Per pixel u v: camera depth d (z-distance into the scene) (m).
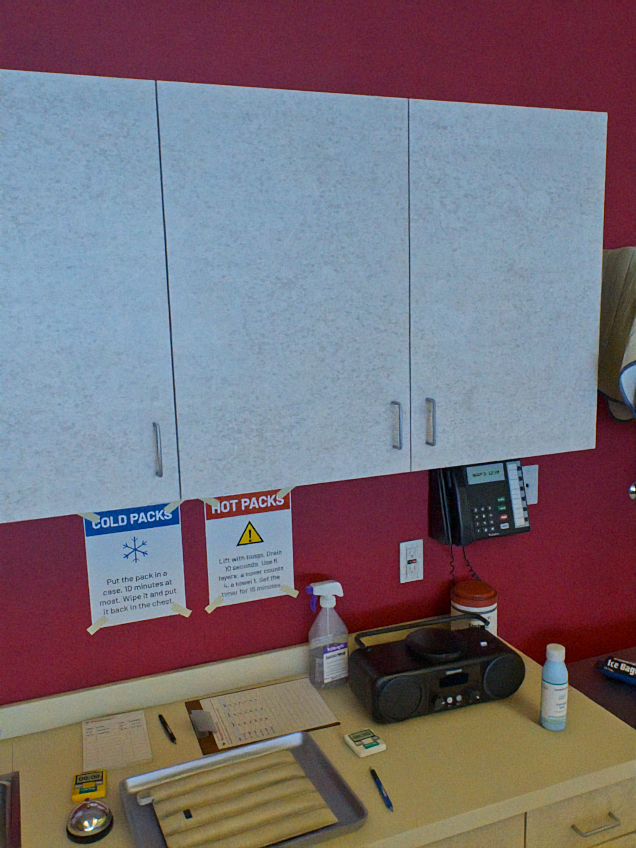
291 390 1.493
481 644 1.798
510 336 1.663
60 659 1.736
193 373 1.416
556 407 1.738
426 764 1.561
